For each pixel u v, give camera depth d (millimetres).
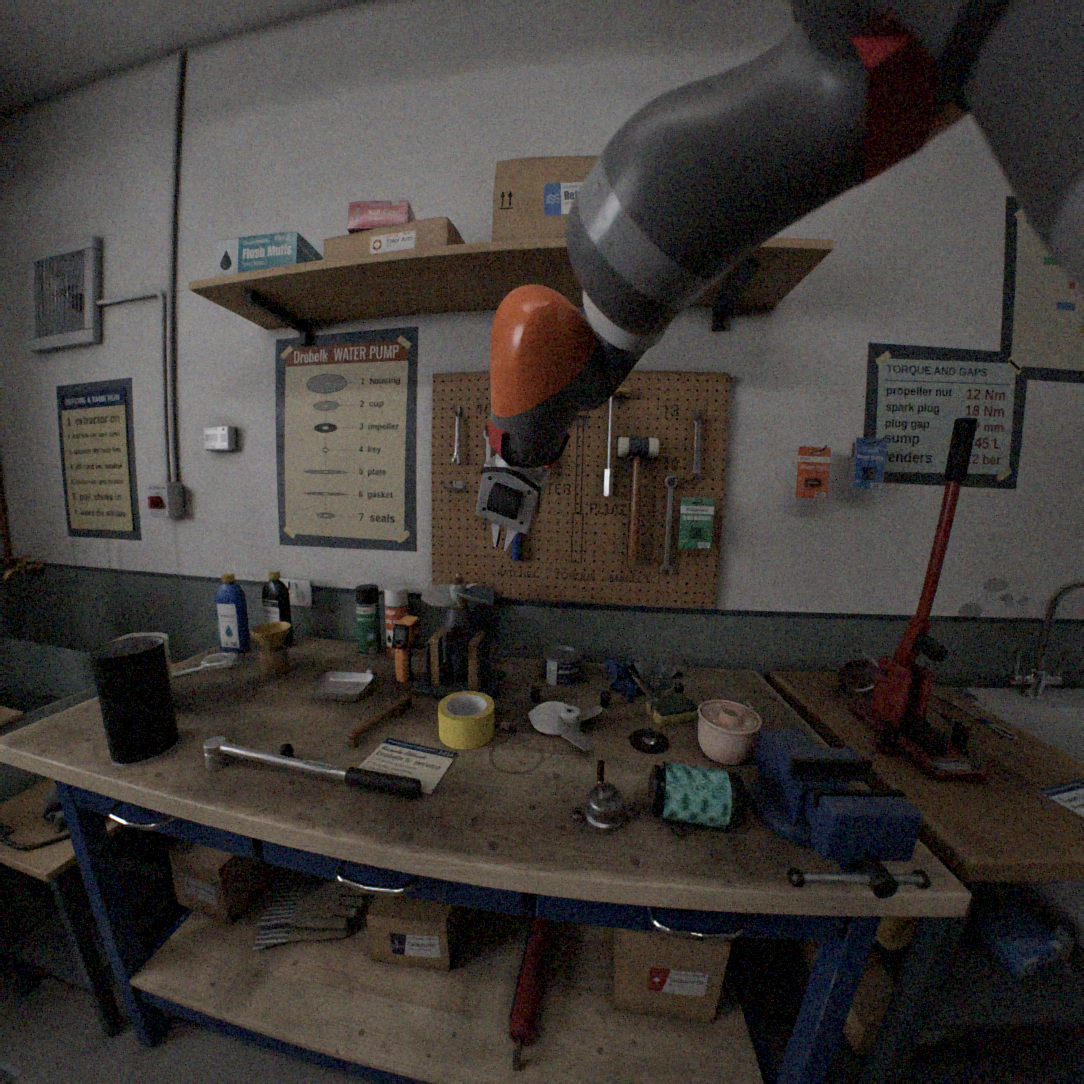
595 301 312
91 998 698
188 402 1147
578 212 272
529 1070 610
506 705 829
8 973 784
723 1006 706
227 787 531
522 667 1024
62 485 1261
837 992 468
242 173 1037
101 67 1021
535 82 910
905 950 561
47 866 648
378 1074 620
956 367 867
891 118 172
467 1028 672
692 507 937
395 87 953
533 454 479
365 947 813
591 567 1025
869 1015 638
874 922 448
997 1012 462
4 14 832
